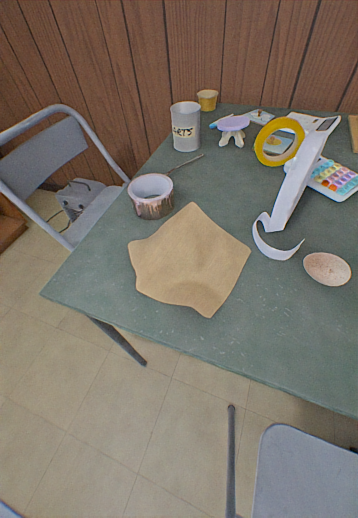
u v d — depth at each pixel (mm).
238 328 318
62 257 1328
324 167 495
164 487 716
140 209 445
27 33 904
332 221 431
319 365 283
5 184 615
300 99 752
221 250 372
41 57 960
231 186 515
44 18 840
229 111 770
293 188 333
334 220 432
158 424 816
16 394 903
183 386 886
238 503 685
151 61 823
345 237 405
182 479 725
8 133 598
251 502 685
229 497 485
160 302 350
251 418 810
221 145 624
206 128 701
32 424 839
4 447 803
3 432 830
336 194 452
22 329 1070
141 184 481
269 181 518
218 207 474
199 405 844
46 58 955
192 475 729
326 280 325
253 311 332
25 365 969
